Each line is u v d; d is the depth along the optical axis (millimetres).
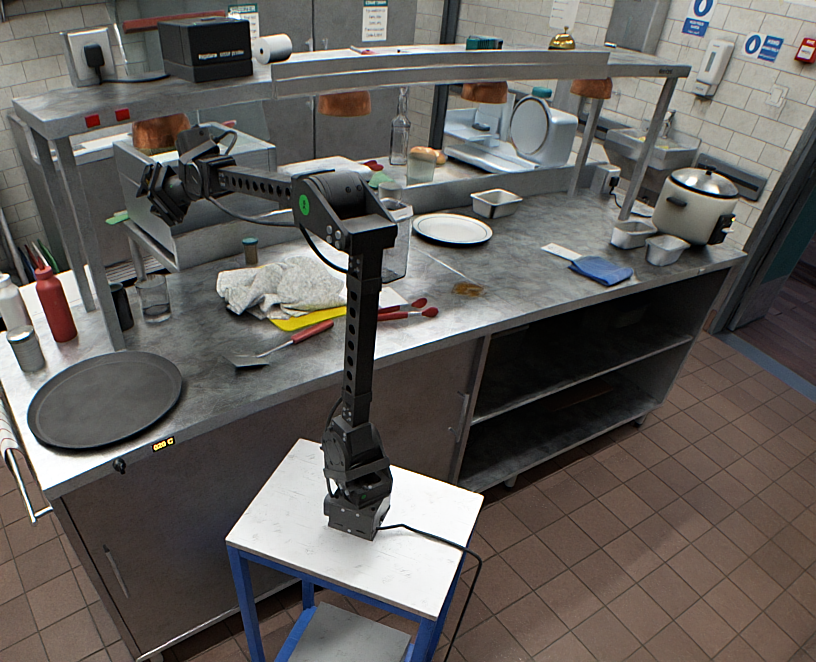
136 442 1090
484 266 1549
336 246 638
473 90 1313
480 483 2055
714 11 2182
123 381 1201
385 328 1323
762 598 1985
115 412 1138
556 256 1620
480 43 1204
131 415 1131
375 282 689
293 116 2773
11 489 2295
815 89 2038
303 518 1063
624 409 2344
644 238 1675
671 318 2135
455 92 3680
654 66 1350
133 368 1229
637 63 1327
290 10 2341
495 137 2080
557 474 2329
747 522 2207
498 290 1461
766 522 2211
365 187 643
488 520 2176
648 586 2012
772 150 2312
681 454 2437
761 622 1924
